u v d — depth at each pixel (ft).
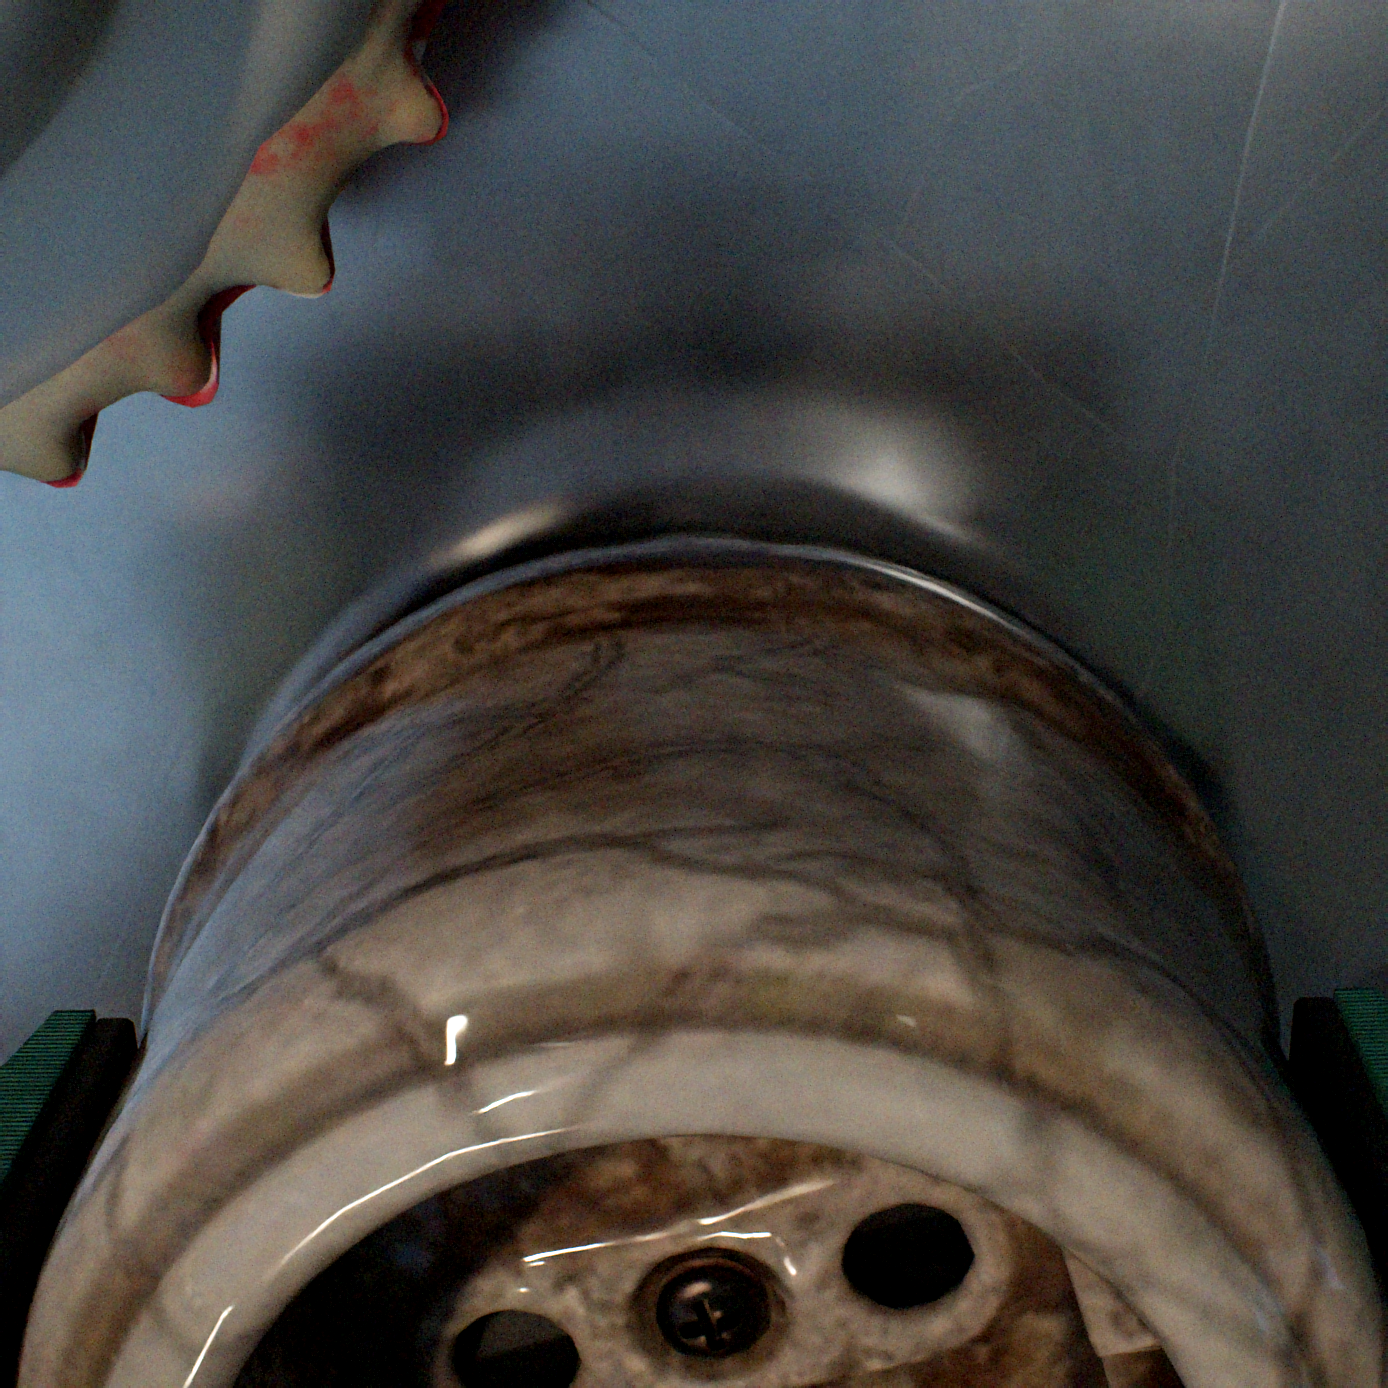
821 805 0.288
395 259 0.381
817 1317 0.336
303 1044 0.264
